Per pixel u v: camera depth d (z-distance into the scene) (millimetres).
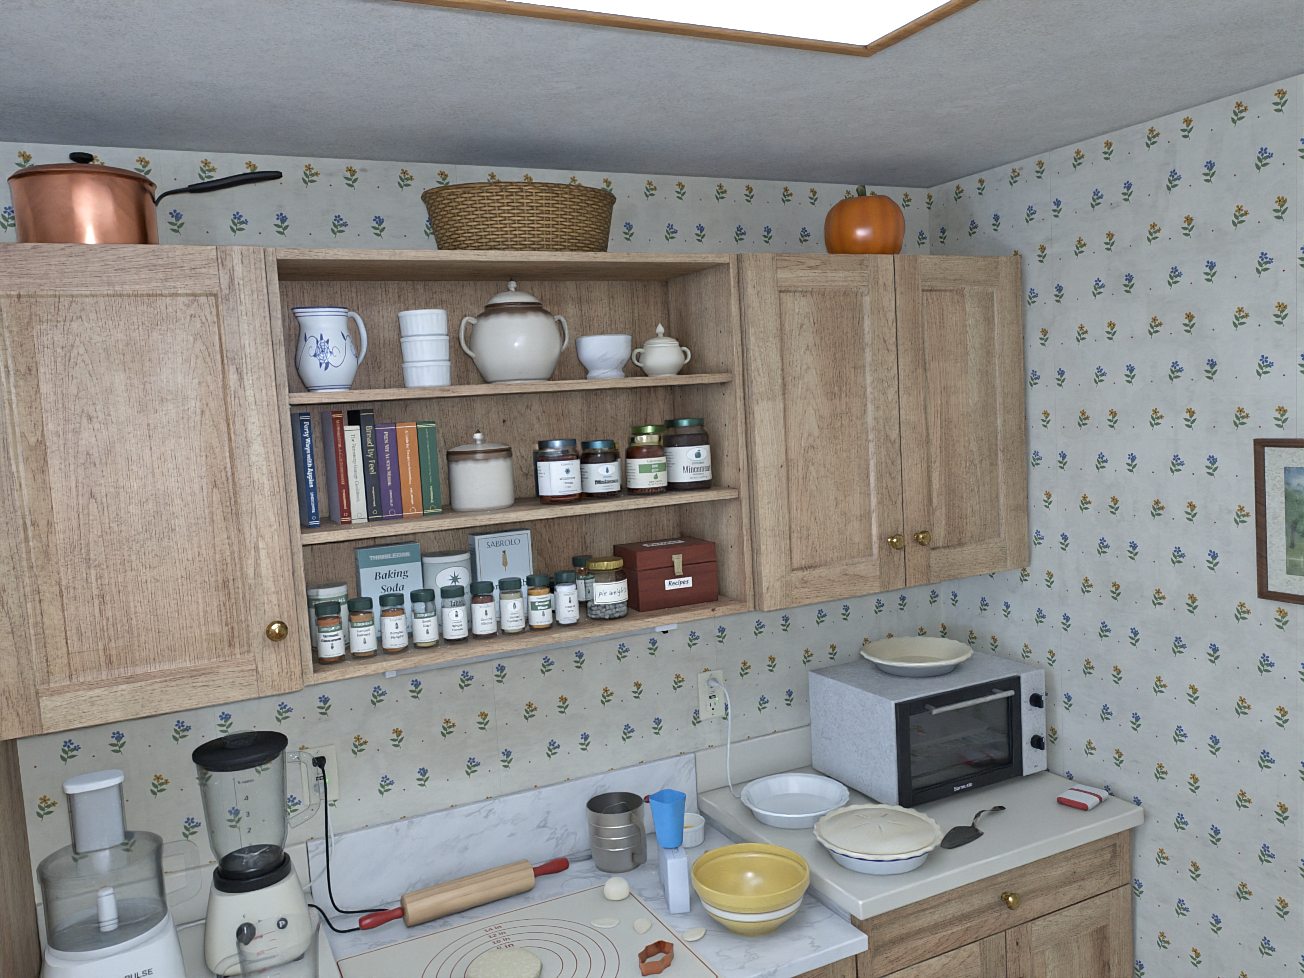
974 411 2327
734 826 2267
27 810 1821
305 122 1739
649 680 2365
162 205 1864
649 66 1551
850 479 2182
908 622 2701
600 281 2235
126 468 1568
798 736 2537
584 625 1990
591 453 2025
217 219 1906
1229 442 1975
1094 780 2342
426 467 1914
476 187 1852
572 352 2215
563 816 2264
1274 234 1862
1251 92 1875
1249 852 2016
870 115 1904
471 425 2124
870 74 1654
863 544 2210
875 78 1677
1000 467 2378
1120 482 2206
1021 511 2408
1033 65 1656
